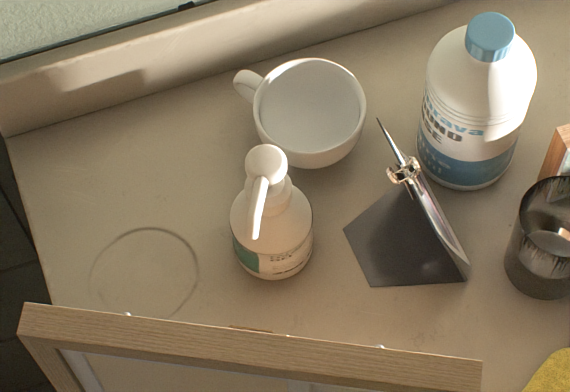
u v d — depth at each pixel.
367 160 1.054
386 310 0.995
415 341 0.983
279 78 1.030
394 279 1.004
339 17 1.077
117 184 1.050
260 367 0.743
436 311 0.993
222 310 0.998
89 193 1.047
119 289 1.008
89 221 1.035
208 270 1.014
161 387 0.839
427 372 0.737
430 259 1.011
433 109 0.946
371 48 1.103
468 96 0.907
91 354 0.783
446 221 1.003
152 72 1.054
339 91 1.044
